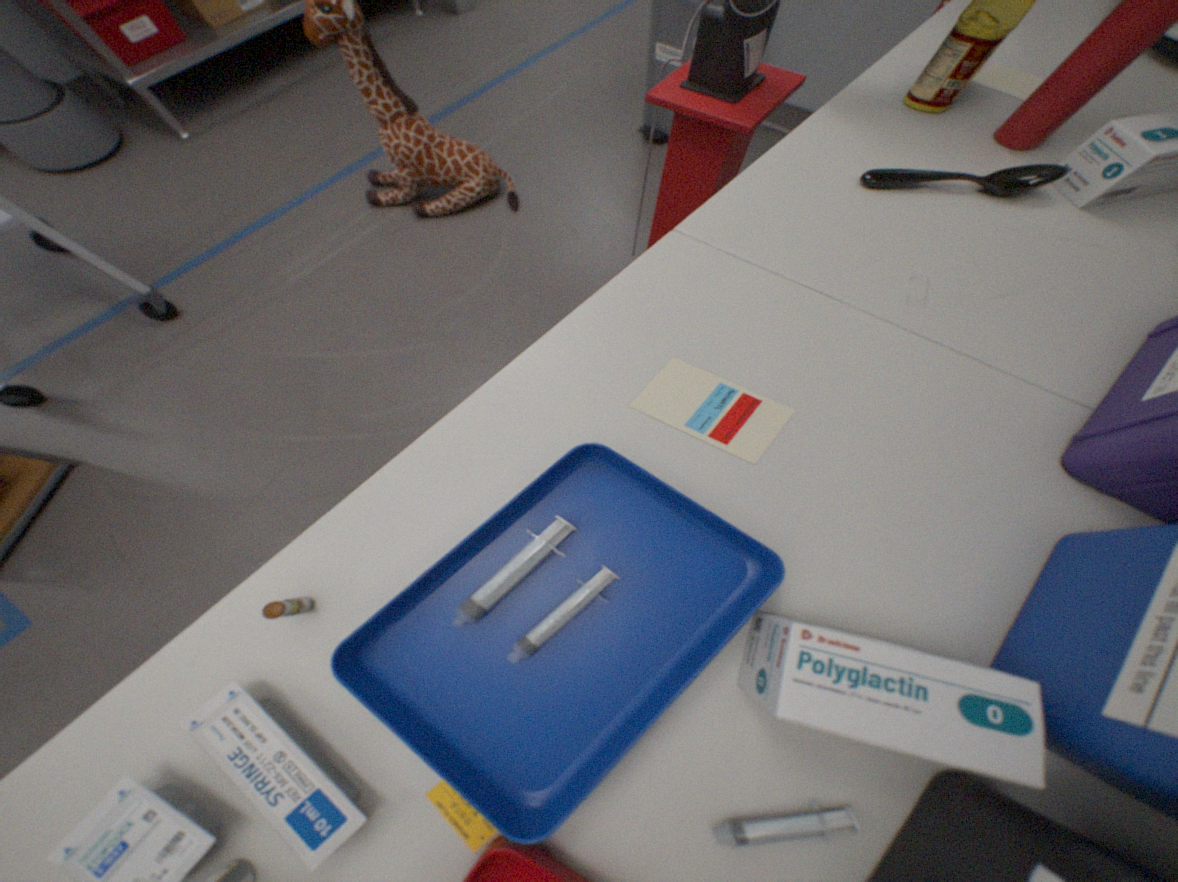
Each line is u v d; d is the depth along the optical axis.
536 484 0.316
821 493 0.335
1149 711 0.201
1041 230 0.428
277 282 1.568
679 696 0.286
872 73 0.523
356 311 1.514
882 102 0.503
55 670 1.112
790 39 1.555
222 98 1.966
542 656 0.294
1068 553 0.299
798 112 1.733
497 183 1.657
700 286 0.410
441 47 2.081
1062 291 0.401
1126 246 0.419
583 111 1.889
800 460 0.345
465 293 1.535
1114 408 0.333
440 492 0.340
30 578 1.198
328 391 1.399
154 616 1.156
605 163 1.767
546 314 1.496
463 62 2.034
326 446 1.328
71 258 1.628
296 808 0.251
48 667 1.115
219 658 0.299
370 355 1.447
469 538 0.298
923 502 0.331
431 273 1.571
